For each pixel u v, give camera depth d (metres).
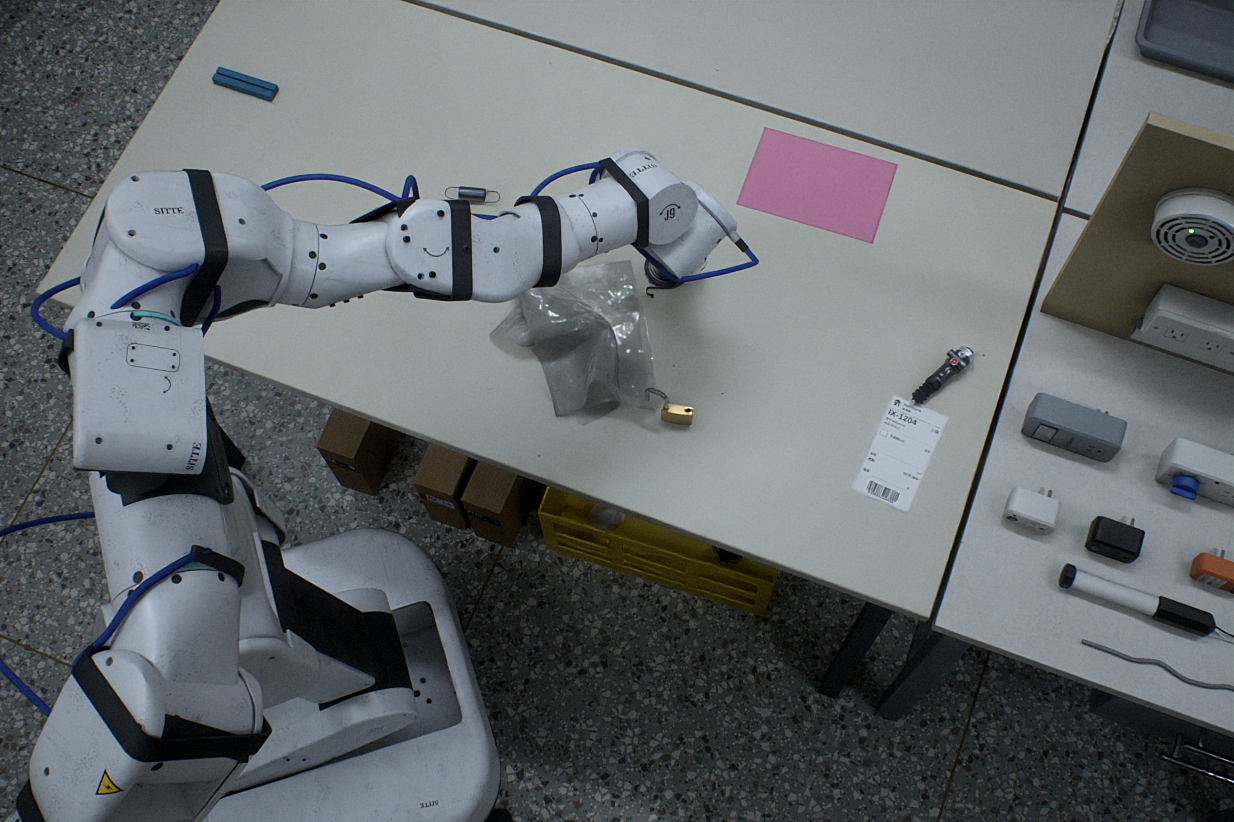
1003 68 2.021
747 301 1.874
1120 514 1.762
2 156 2.929
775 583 2.515
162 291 1.214
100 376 1.029
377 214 1.417
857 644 2.048
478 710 2.074
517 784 2.381
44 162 2.919
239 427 2.662
